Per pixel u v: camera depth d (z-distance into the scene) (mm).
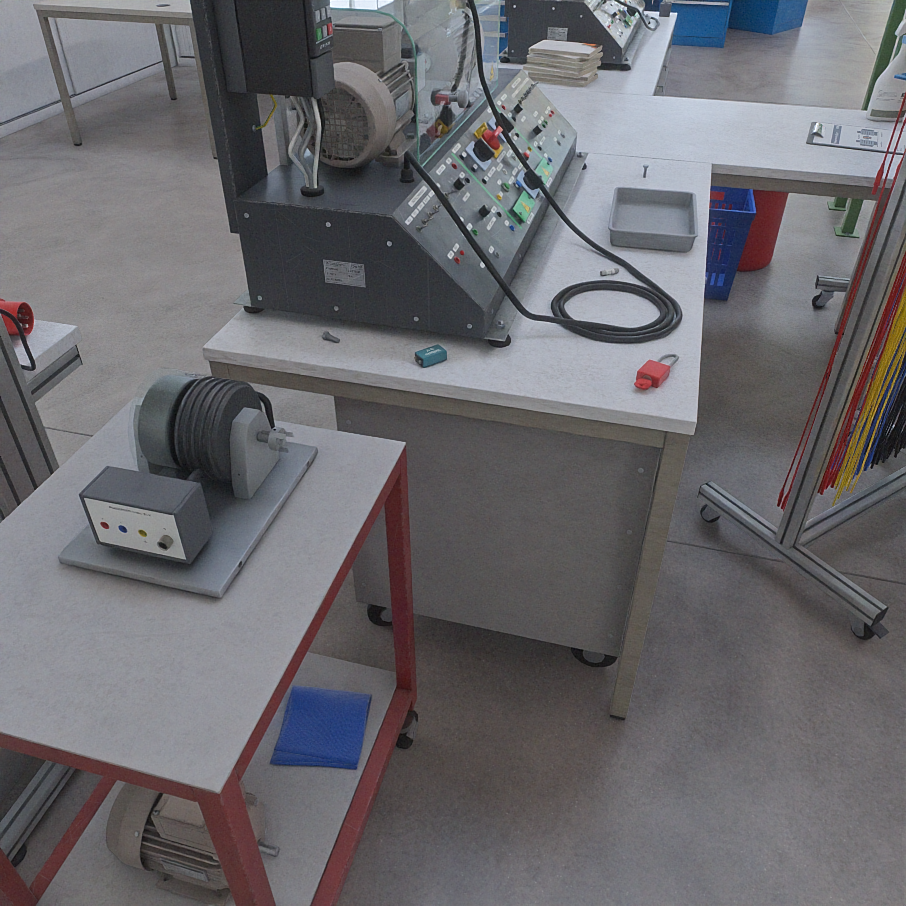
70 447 2342
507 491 1414
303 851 1245
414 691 1511
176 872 1165
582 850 1417
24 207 3842
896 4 3332
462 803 1485
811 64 6300
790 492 1790
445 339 1348
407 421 1380
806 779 1525
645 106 2511
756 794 1501
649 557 1344
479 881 1375
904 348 1572
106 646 874
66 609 916
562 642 1613
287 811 1296
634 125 2346
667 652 1761
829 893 1361
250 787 1329
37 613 911
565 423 1228
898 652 1763
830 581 1777
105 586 944
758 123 2366
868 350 1551
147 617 907
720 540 2041
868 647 1774
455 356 1304
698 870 1390
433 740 1588
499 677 1707
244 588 942
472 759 1556
